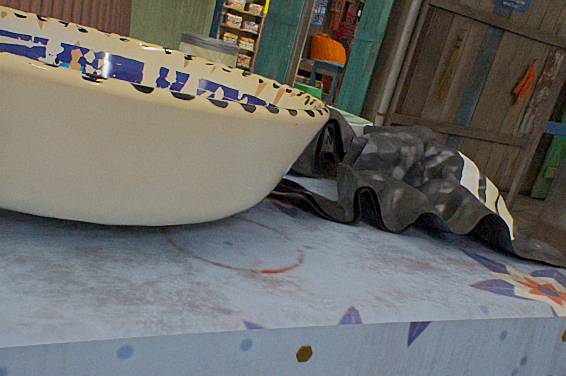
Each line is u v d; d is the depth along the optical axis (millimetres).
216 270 249
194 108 207
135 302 206
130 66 415
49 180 213
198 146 220
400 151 438
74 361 182
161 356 198
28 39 385
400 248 349
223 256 266
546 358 319
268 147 245
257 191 272
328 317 236
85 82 190
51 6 498
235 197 259
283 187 369
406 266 319
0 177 212
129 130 204
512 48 4751
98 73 409
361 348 247
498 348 296
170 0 1149
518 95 4927
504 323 293
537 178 5285
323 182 471
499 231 388
